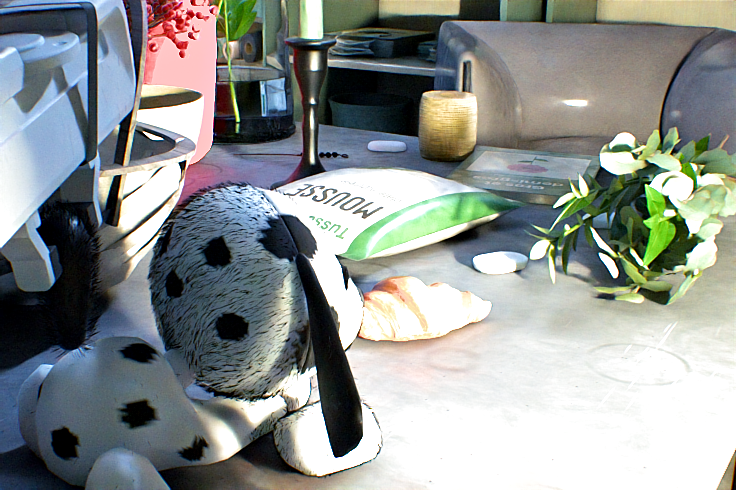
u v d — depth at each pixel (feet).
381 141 4.764
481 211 3.418
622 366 2.444
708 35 7.932
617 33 7.953
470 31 8.018
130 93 1.898
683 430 2.137
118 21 1.817
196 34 2.835
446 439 2.082
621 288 2.843
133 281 2.952
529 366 2.435
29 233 1.552
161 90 3.903
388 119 10.190
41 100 1.568
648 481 1.936
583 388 2.324
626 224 2.927
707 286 3.006
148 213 2.635
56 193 2.390
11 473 1.920
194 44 4.039
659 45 7.895
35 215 1.572
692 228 2.865
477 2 10.900
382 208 3.201
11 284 2.561
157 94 3.912
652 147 2.800
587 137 7.478
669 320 2.738
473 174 4.127
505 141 6.562
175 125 3.489
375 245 3.039
